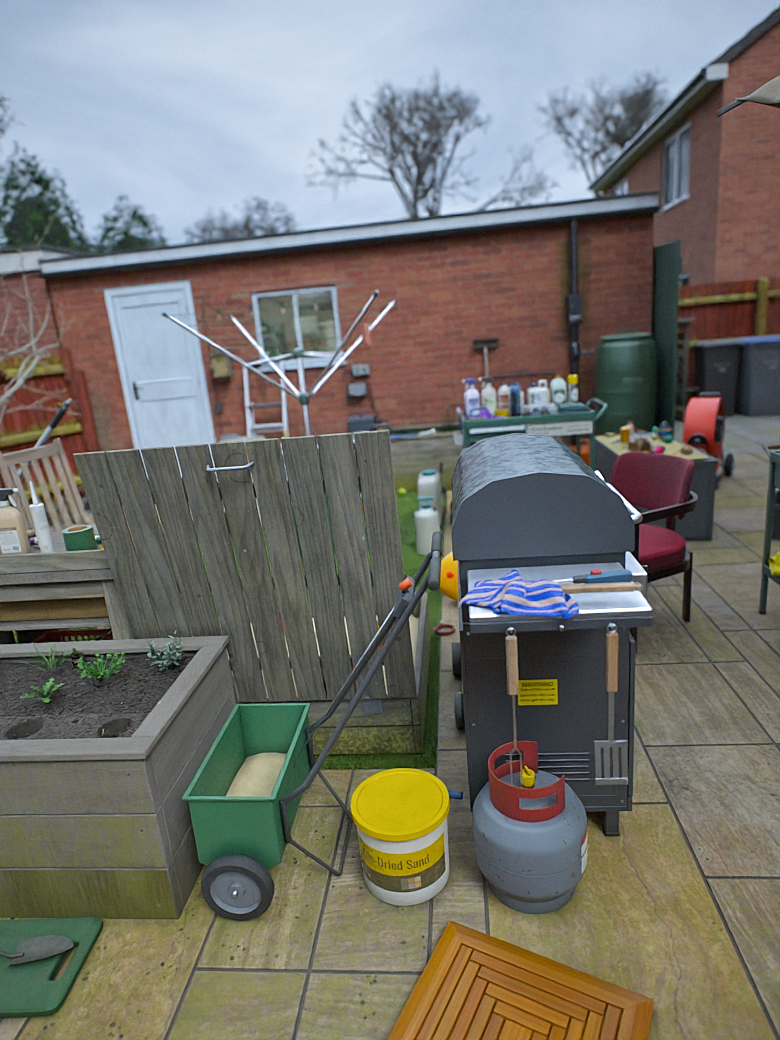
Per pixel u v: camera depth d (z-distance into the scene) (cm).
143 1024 156.0
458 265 659.1
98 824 177.0
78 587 240.2
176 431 737.1
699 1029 144.0
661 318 639.6
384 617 224.0
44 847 181.1
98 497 211.8
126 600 229.1
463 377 689.6
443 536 505.8
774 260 1036.6
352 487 203.4
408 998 156.4
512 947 163.3
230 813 177.8
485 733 192.8
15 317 720.7
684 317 957.2
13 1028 157.9
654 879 183.0
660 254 630.2
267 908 180.0
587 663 183.5
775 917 168.4
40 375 700.4
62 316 651.7
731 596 355.0
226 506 209.7
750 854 188.3
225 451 201.3
